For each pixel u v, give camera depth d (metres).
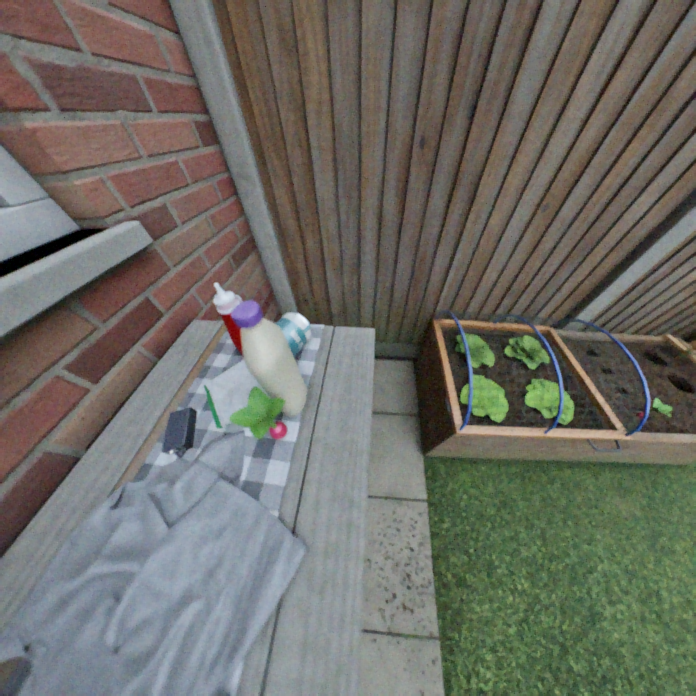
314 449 0.353
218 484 0.296
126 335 0.414
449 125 0.572
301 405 0.387
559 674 0.596
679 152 0.545
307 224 0.848
